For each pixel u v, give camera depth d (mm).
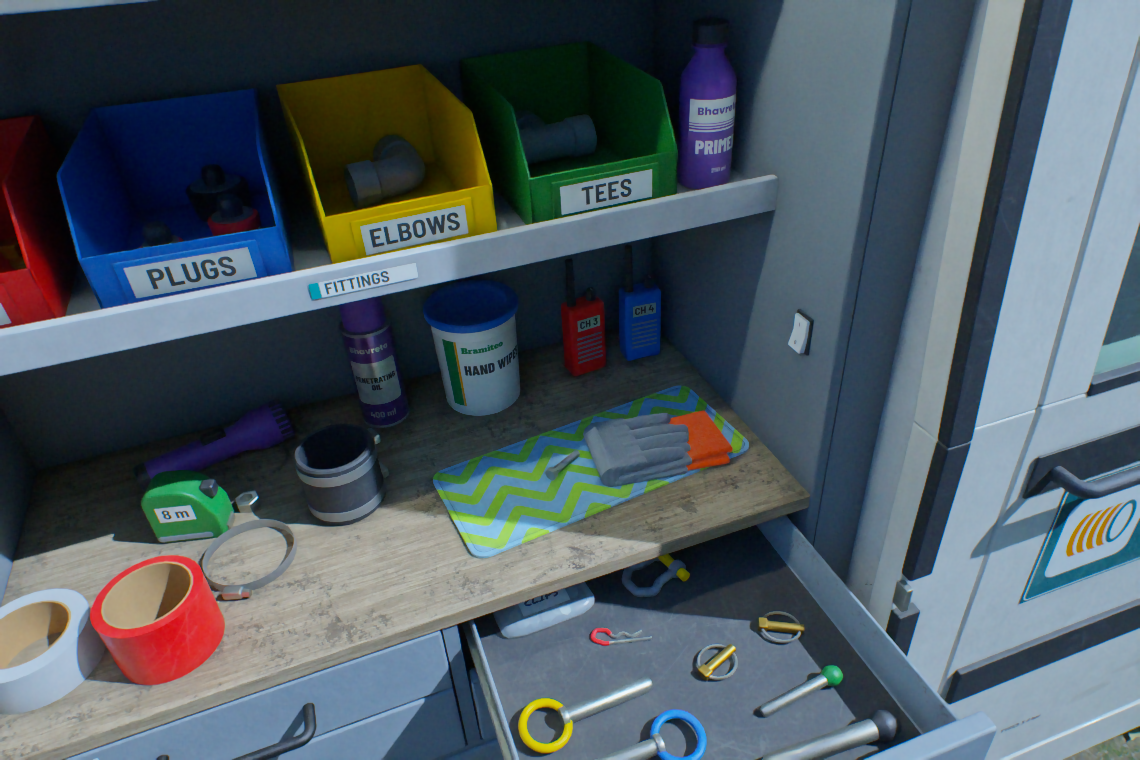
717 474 1001
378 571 901
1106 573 1068
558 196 814
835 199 781
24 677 762
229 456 1057
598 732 848
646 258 1245
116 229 822
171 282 725
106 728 765
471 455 1055
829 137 767
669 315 1236
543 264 1186
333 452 1001
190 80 902
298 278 734
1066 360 787
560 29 1014
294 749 812
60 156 898
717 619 956
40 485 1053
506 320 1048
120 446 1105
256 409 1070
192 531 947
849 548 1054
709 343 1126
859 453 952
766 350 979
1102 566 1051
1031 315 738
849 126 737
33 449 1065
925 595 931
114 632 760
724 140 870
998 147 628
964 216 676
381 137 969
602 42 1042
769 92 842
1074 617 1108
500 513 959
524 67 984
